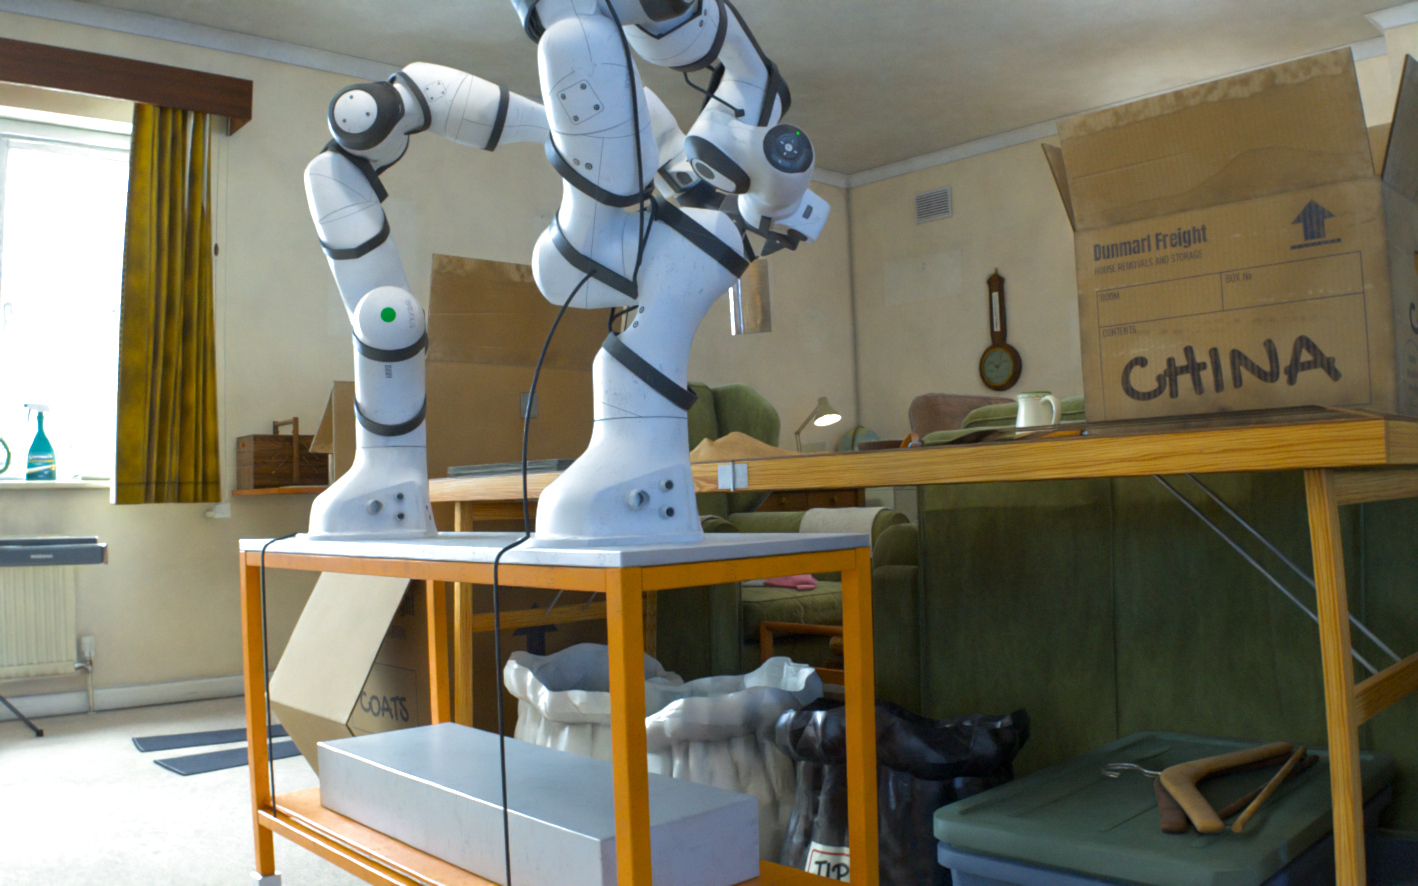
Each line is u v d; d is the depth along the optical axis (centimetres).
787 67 487.4
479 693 244.3
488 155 500.9
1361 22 431.5
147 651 389.6
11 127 375.1
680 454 132.9
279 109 434.2
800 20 437.0
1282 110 126.5
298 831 166.5
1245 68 488.4
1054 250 569.4
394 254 181.9
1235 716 175.4
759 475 163.9
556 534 126.3
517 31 436.8
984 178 599.8
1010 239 588.4
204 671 403.5
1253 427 112.6
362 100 171.0
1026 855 127.5
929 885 151.0
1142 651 187.6
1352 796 106.1
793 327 630.2
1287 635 169.7
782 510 547.1
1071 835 128.3
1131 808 137.5
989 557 210.5
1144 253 142.6
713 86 160.3
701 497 346.5
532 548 121.7
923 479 143.0
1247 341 132.5
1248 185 131.8
